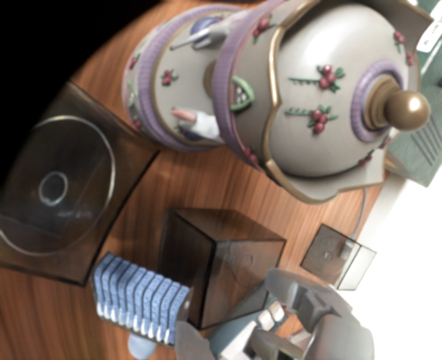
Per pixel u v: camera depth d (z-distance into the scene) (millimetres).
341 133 74
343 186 113
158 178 148
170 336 175
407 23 59
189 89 81
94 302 154
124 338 200
